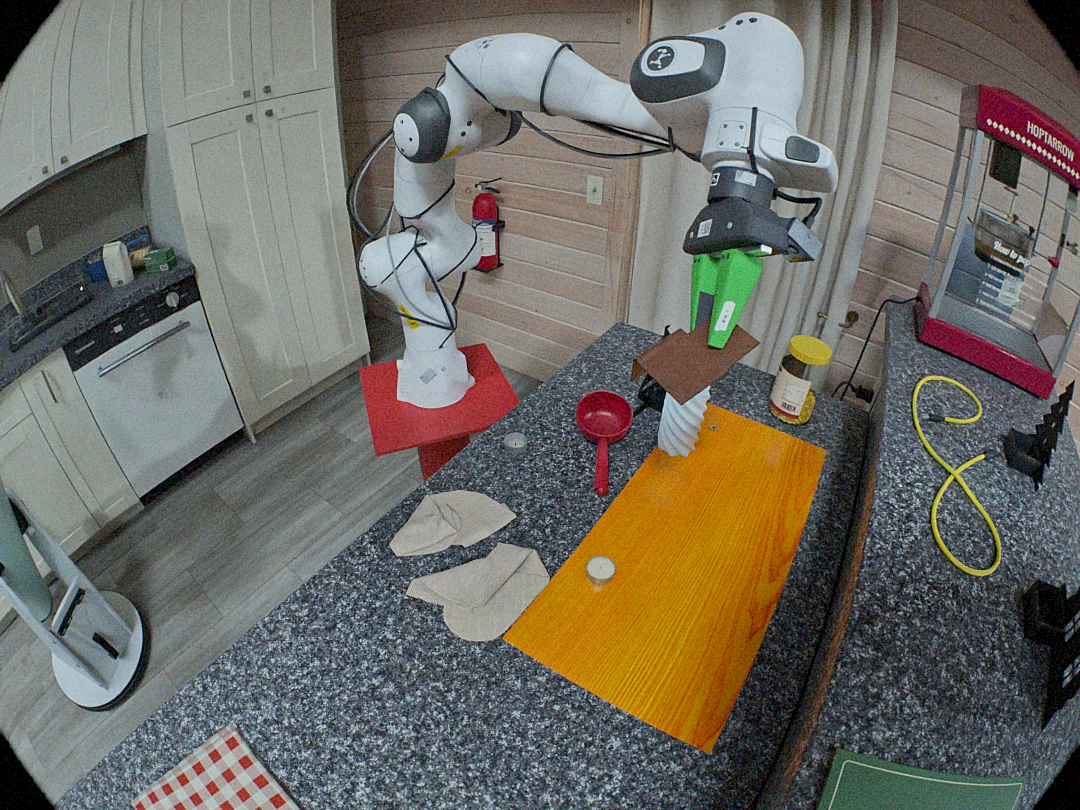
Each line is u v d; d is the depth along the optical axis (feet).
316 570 5.468
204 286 5.553
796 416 2.930
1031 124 1.481
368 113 7.603
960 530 1.483
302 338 7.228
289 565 5.487
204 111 4.544
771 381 3.378
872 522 1.548
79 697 3.342
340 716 1.599
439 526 2.273
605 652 1.864
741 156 1.329
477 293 8.342
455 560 2.210
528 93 1.869
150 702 3.789
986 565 1.342
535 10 5.212
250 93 4.932
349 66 7.260
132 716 3.581
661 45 1.397
